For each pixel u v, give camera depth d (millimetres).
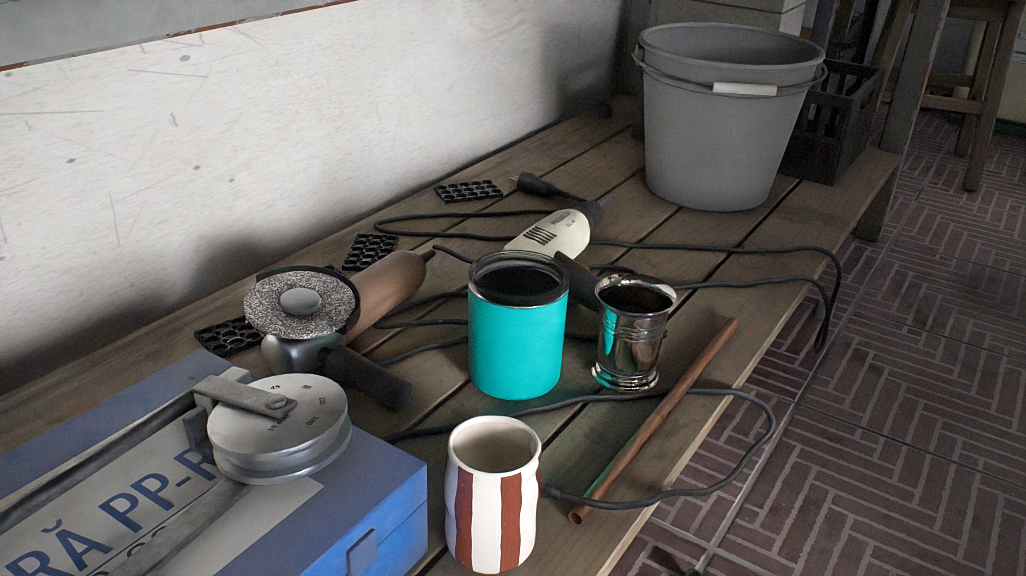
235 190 1070
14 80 797
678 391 889
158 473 625
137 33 195
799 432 1174
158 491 608
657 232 1266
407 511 647
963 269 1644
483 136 1529
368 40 1194
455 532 664
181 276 1039
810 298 1514
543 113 1693
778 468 1106
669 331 1020
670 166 1331
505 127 1584
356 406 864
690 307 1073
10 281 854
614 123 1717
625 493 770
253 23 1014
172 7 201
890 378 1301
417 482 646
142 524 580
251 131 1063
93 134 882
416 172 1388
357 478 630
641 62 1278
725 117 1240
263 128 1078
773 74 1201
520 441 680
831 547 987
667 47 1418
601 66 1851
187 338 959
